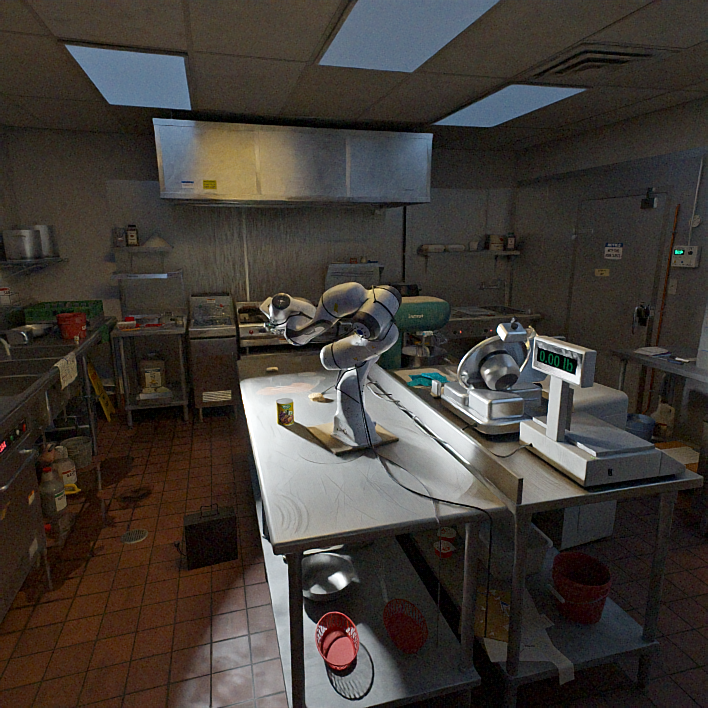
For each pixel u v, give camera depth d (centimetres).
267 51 254.5
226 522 264.2
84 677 201.7
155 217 482.1
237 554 270.5
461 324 526.4
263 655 210.1
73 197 460.9
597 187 451.5
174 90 317.0
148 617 231.5
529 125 431.8
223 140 381.7
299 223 519.1
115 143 460.2
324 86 313.5
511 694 176.0
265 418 225.9
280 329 222.8
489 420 201.9
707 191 355.3
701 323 365.0
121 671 203.9
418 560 269.3
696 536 292.1
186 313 505.7
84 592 248.2
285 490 162.4
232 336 453.9
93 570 264.0
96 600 242.7
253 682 197.9
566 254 495.1
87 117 399.3
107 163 462.0
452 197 557.3
